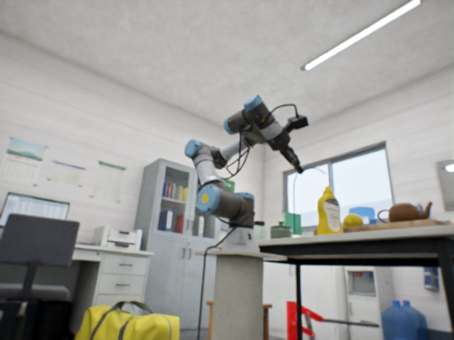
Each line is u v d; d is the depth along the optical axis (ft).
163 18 8.944
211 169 3.339
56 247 5.656
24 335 8.386
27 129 9.683
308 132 14.348
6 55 9.832
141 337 5.674
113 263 8.113
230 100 12.850
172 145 13.001
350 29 8.887
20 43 10.188
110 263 8.066
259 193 15.640
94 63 11.104
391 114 11.260
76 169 10.308
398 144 10.751
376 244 2.863
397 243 2.717
